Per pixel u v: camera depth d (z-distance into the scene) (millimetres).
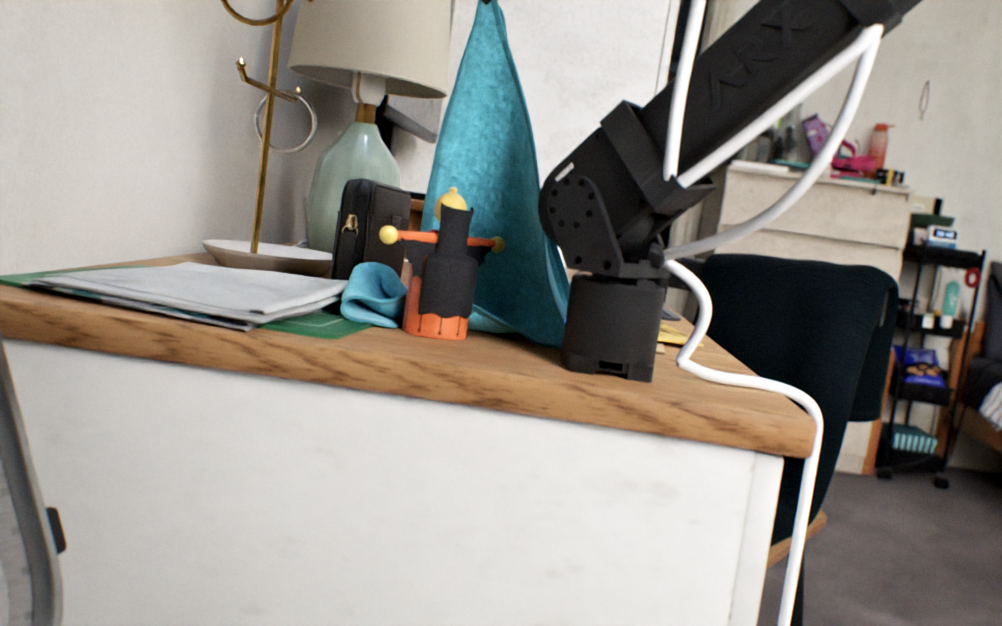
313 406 517
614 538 515
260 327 527
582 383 499
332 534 524
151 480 527
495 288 651
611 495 512
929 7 3597
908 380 3339
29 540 455
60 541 493
